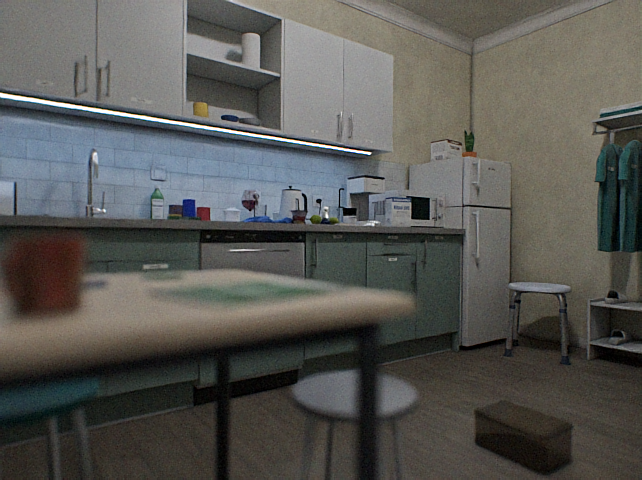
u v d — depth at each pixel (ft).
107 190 7.849
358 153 10.696
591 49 11.068
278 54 8.769
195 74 8.623
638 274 10.220
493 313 11.264
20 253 1.622
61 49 6.503
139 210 8.167
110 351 1.486
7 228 5.485
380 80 10.215
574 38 11.402
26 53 6.255
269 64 9.071
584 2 11.119
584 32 11.204
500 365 9.574
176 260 6.723
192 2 8.075
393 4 11.501
